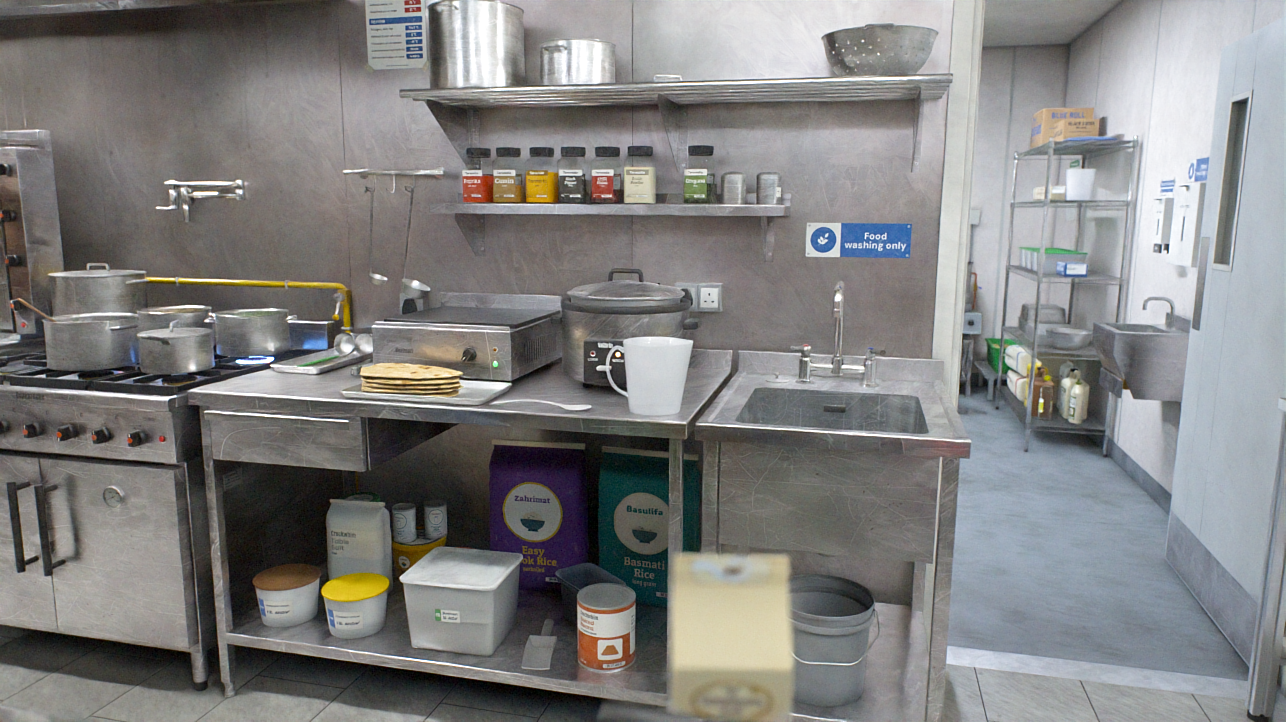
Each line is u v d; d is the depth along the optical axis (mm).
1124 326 4245
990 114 6822
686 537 2589
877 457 1941
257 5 2931
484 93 2441
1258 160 2835
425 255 2932
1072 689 2581
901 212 2546
